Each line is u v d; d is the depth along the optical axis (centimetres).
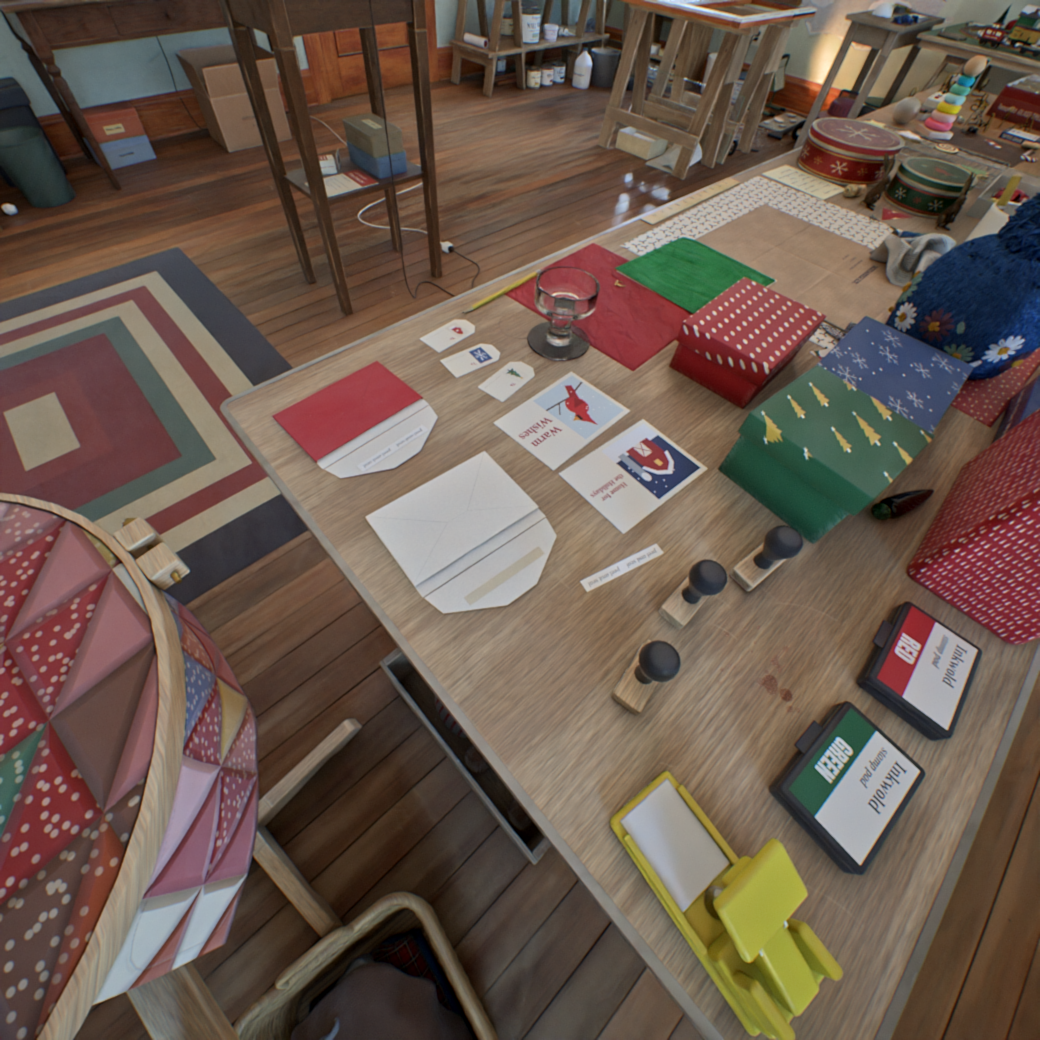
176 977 41.9
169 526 128.0
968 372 55.7
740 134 334.8
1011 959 82.0
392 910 73.2
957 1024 76.9
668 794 32.9
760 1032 26.8
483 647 39.7
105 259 206.3
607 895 30.3
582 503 48.7
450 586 42.7
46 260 204.5
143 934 26.6
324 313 188.1
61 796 26.7
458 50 360.8
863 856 30.5
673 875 30.2
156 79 274.0
